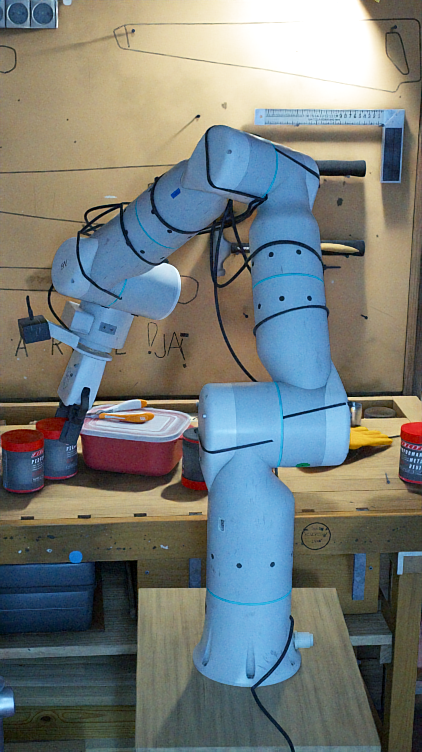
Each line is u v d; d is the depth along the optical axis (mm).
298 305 1871
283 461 1831
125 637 2370
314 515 2284
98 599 2495
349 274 2855
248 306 2852
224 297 2841
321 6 2681
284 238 1904
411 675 2410
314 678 1917
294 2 2673
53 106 2684
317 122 2738
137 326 2839
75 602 2348
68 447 2401
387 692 2448
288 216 1916
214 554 1880
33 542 2238
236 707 1840
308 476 2455
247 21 2675
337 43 2707
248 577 1862
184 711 1828
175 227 2053
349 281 2859
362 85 2737
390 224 2831
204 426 1813
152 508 2300
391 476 2462
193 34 2671
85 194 2744
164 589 2178
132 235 2097
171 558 2273
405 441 2416
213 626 1912
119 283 2218
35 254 2770
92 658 2703
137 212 2083
